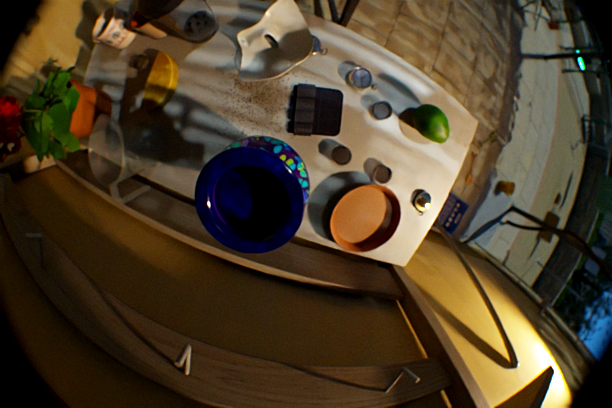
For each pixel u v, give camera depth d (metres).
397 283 0.429
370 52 0.312
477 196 1.437
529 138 1.271
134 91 0.288
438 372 0.184
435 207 0.437
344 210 0.413
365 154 0.382
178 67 0.289
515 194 1.493
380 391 0.152
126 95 0.286
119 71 0.260
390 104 0.350
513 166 1.369
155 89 0.274
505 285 0.827
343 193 0.406
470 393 0.121
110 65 0.246
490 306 0.378
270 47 0.293
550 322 0.416
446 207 1.424
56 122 0.125
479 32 0.905
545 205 1.673
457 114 0.361
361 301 0.372
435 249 0.968
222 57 0.296
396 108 0.353
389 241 0.458
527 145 1.299
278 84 0.326
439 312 0.404
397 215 0.412
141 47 0.252
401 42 0.991
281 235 0.204
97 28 0.139
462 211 1.307
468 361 0.234
